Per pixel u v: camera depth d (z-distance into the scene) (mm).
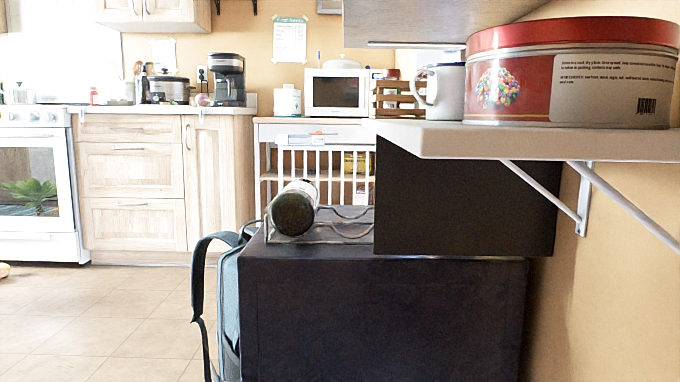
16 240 2365
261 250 717
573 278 605
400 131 334
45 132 2252
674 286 416
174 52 2807
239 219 2472
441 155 249
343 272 687
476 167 640
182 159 2330
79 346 1619
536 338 717
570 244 615
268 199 2933
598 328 542
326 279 689
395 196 649
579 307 588
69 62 2818
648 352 450
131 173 2346
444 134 247
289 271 688
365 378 721
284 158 2928
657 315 439
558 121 306
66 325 1777
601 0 544
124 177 2350
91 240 2412
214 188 2357
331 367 717
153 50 2806
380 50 2801
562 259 637
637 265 471
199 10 2548
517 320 699
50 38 2792
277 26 2775
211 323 1825
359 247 741
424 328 704
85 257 2452
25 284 2191
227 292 1229
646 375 452
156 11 2453
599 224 545
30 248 2373
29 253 2378
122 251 2490
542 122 311
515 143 248
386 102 969
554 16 669
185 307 1971
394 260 685
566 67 299
